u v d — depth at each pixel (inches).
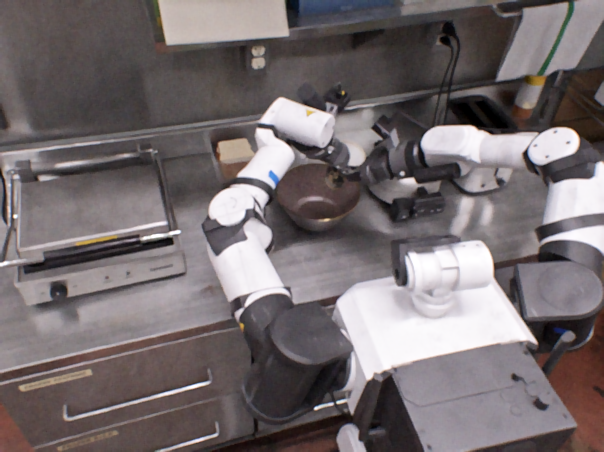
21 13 56.98
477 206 67.82
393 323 31.95
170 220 59.34
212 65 66.08
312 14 57.88
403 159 49.80
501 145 43.70
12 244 61.52
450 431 27.87
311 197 66.77
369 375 30.36
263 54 59.29
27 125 65.41
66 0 57.14
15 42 58.73
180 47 54.15
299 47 67.56
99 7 58.35
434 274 29.66
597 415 88.33
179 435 70.05
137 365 56.74
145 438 68.02
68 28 59.03
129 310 56.04
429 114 79.20
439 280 29.83
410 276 29.47
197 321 55.34
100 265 54.93
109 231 53.63
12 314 55.49
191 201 66.91
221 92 68.95
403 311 32.55
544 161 38.96
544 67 65.23
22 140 66.59
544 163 38.99
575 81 79.76
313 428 84.86
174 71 65.34
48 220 54.36
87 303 56.51
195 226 64.12
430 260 29.84
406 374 29.78
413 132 77.59
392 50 71.60
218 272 35.91
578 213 36.24
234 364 61.95
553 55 64.35
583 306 32.62
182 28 53.82
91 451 66.37
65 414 57.30
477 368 30.20
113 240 50.36
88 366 54.49
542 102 86.16
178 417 66.77
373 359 30.61
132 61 63.19
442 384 29.47
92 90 64.39
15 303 56.36
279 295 33.14
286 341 29.65
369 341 31.24
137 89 65.71
